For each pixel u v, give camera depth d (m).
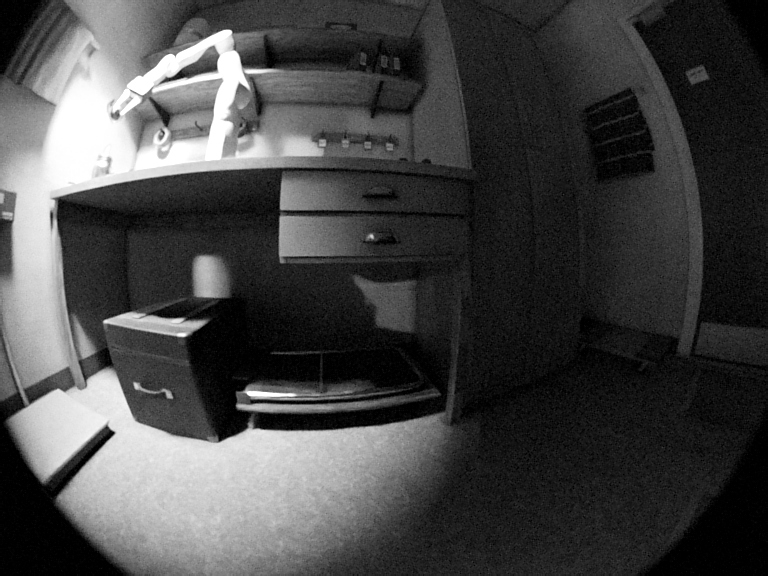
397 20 1.319
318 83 0.999
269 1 1.083
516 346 0.804
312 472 0.445
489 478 0.394
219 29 1.000
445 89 0.883
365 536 0.248
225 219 1.027
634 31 0.505
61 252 0.347
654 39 0.402
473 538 0.214
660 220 0.738
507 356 0.792
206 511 0.203
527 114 0.854
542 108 0.895
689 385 0.297
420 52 1.103
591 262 1.260
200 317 0.642
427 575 0.134
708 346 0.329
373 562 0.175
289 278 1.130
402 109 1.283
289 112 1.141
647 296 0.811
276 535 0.211
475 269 0.754
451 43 0.778
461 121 0.793
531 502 0.269
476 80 0.799
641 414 0.364
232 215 1.037
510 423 0.612
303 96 1.095
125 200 0.587
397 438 0.617
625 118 0.812
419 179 0.636
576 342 0.904
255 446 0.503
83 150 0.446
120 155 0.742
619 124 0.867
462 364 0.678
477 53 0.814
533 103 0.879
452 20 0.788
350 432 0.645
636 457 0.219
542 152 0.858
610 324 1.007
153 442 0.333
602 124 0.985
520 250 0.811
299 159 0.553
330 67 1.198
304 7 1.152
